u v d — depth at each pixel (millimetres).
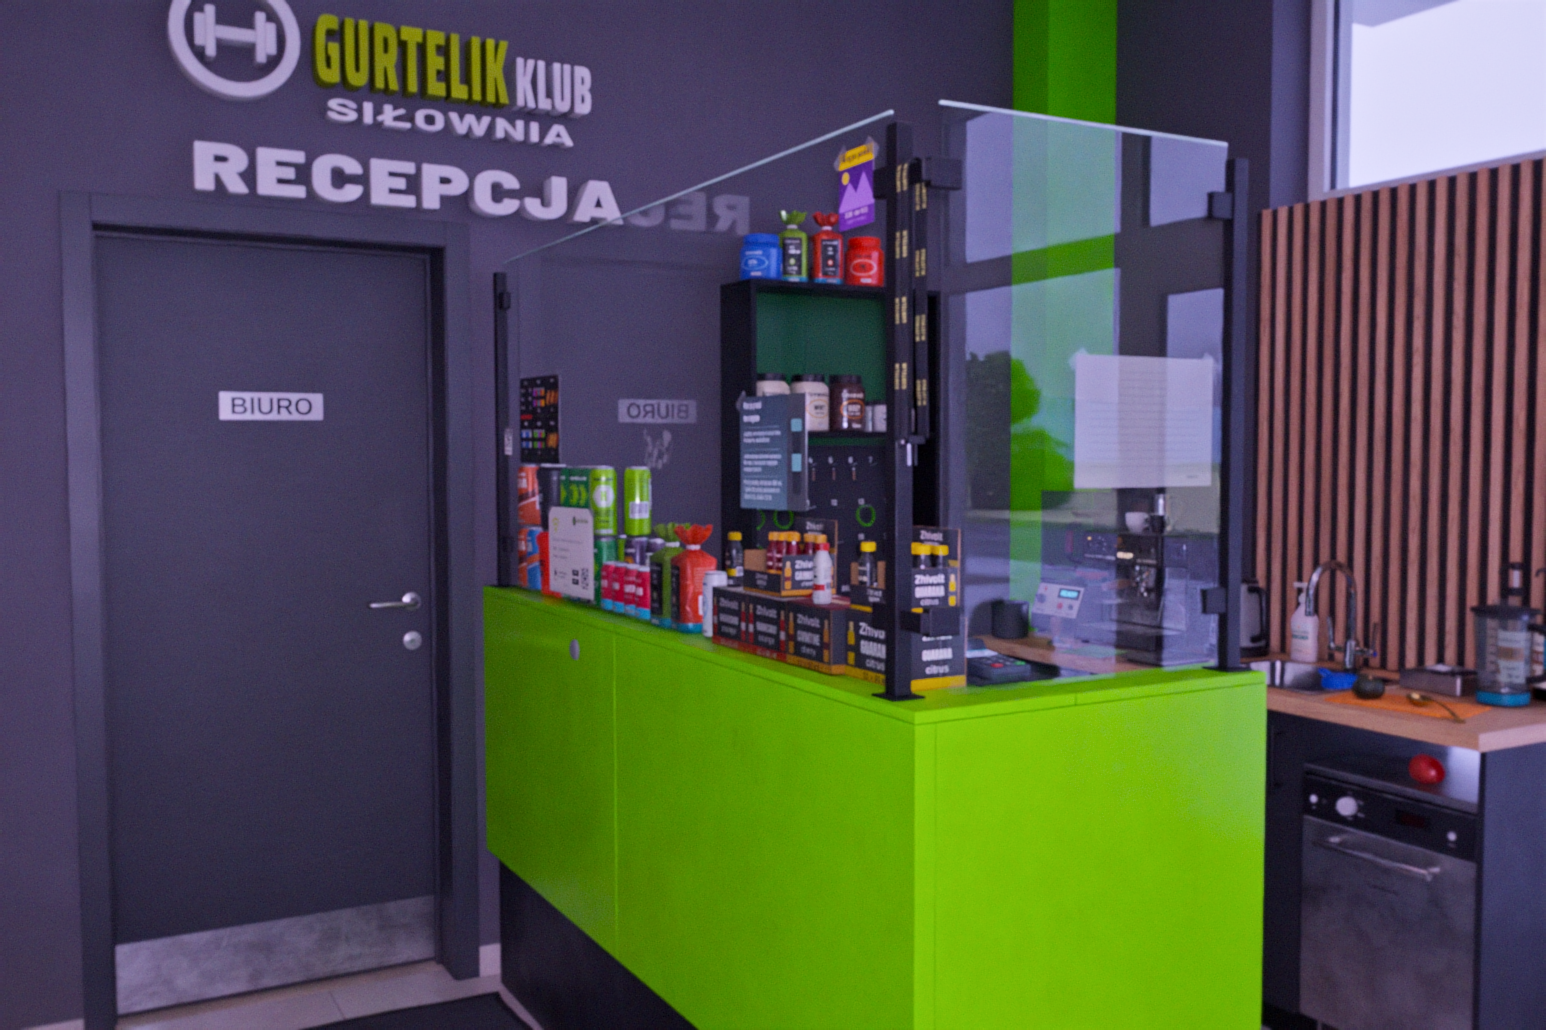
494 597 3696
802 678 2248
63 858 3313
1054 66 4455
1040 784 2077
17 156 3198
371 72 3555
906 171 1985
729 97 4088
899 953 2010
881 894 2049
